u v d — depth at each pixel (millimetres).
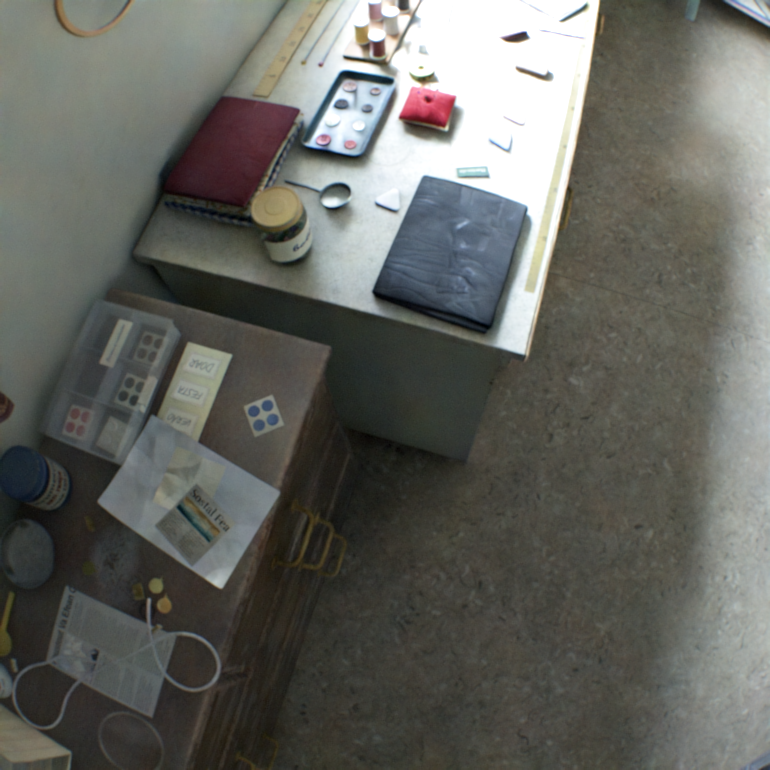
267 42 1178
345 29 1180
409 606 1545
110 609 795
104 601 799
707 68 2125
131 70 836
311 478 1047
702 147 1977
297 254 968
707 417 1667
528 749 1406
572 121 1077
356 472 1499
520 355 941
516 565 1566
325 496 1208
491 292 949
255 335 917
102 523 835
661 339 1747
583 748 1396
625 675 1455
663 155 1964
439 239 979
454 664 1492
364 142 1068
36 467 759
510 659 1489
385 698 1470
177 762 722
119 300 947
